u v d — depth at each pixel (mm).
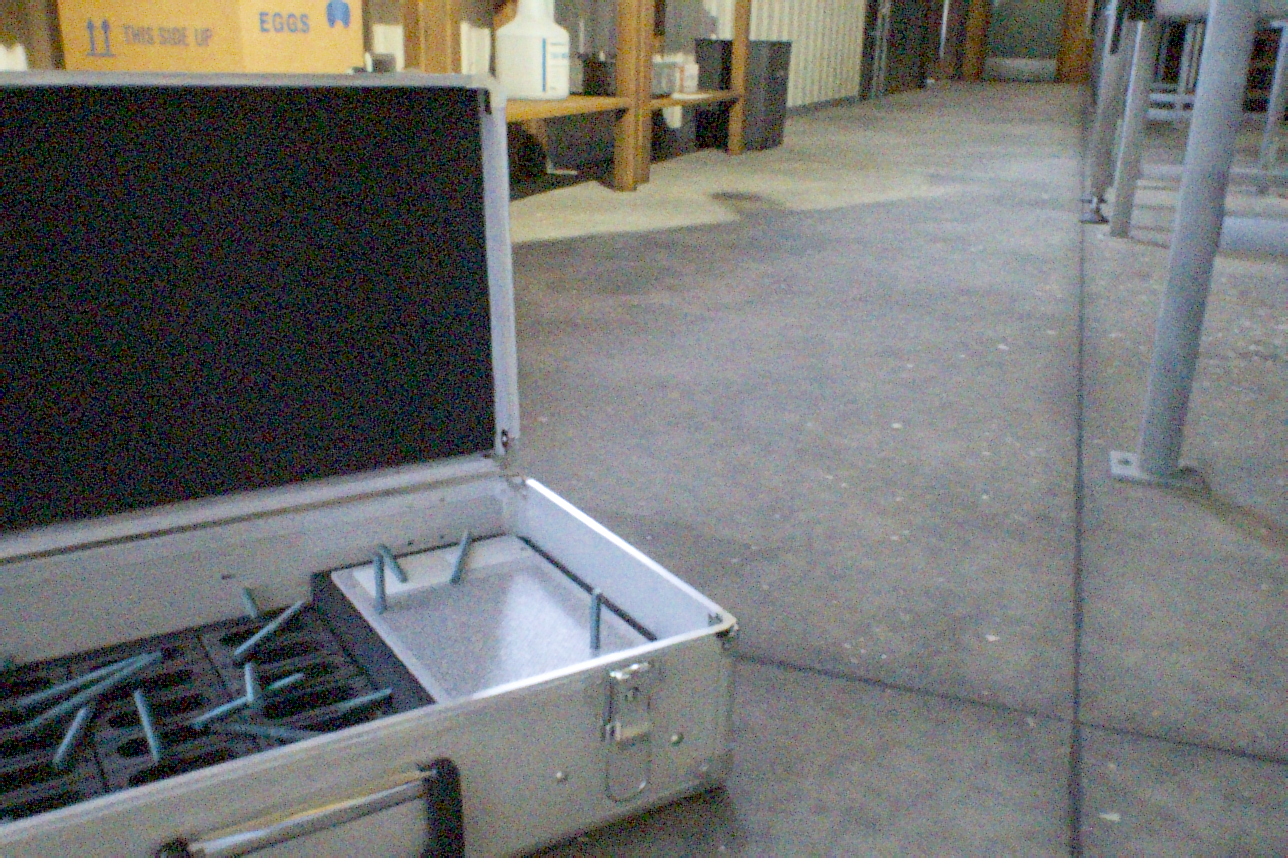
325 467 772
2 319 657
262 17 1663
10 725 629
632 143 3116
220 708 610
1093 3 15137
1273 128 3392
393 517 773
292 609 730
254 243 721
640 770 603
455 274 794
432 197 775
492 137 770
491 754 549
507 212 780
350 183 745
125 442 704
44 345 671
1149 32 2430
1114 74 2703
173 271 699
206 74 669
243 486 746
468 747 541
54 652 681
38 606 669
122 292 687
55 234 663
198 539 706
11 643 668
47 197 657
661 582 669
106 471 701
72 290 673
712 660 608
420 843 542
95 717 621
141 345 698
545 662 644
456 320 801
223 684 660
